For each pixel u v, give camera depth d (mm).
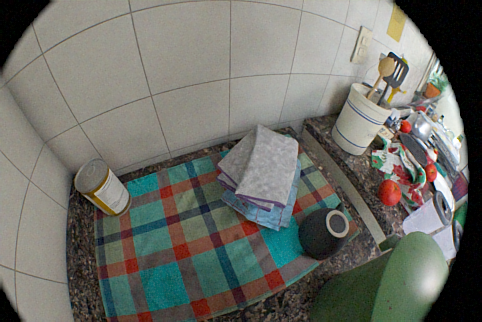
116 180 285
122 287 236
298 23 225
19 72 102
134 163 371
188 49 224
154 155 378
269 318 213
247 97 346
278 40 252
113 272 250
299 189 350
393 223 267
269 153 316
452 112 594
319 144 447
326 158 437
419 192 290
